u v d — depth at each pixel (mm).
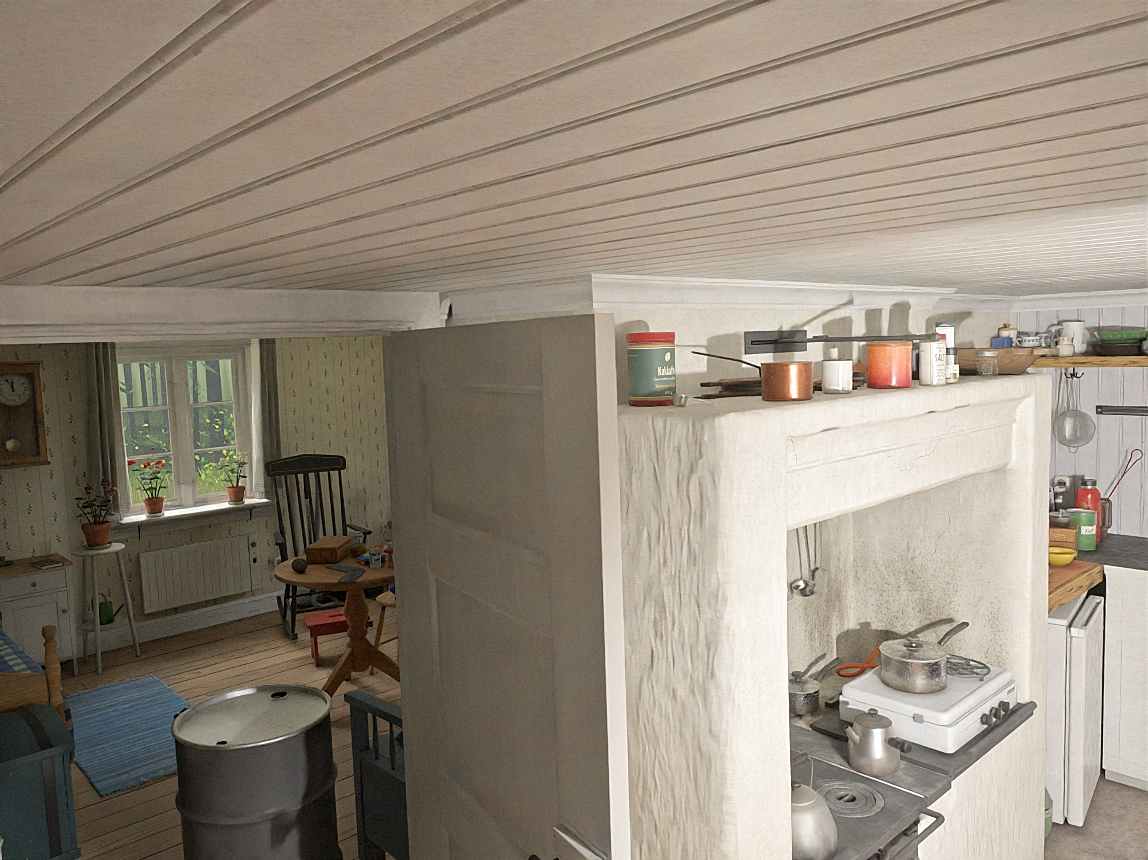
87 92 502
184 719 2759
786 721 1915
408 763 2509
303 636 5782
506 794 1900
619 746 1526
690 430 1819
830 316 2729
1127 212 1200
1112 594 3494
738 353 2421
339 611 5434
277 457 6296
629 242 1352
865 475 2219
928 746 2592
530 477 1694
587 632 1545
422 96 534
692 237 1315
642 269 1877
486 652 1934
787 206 1037
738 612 1795
